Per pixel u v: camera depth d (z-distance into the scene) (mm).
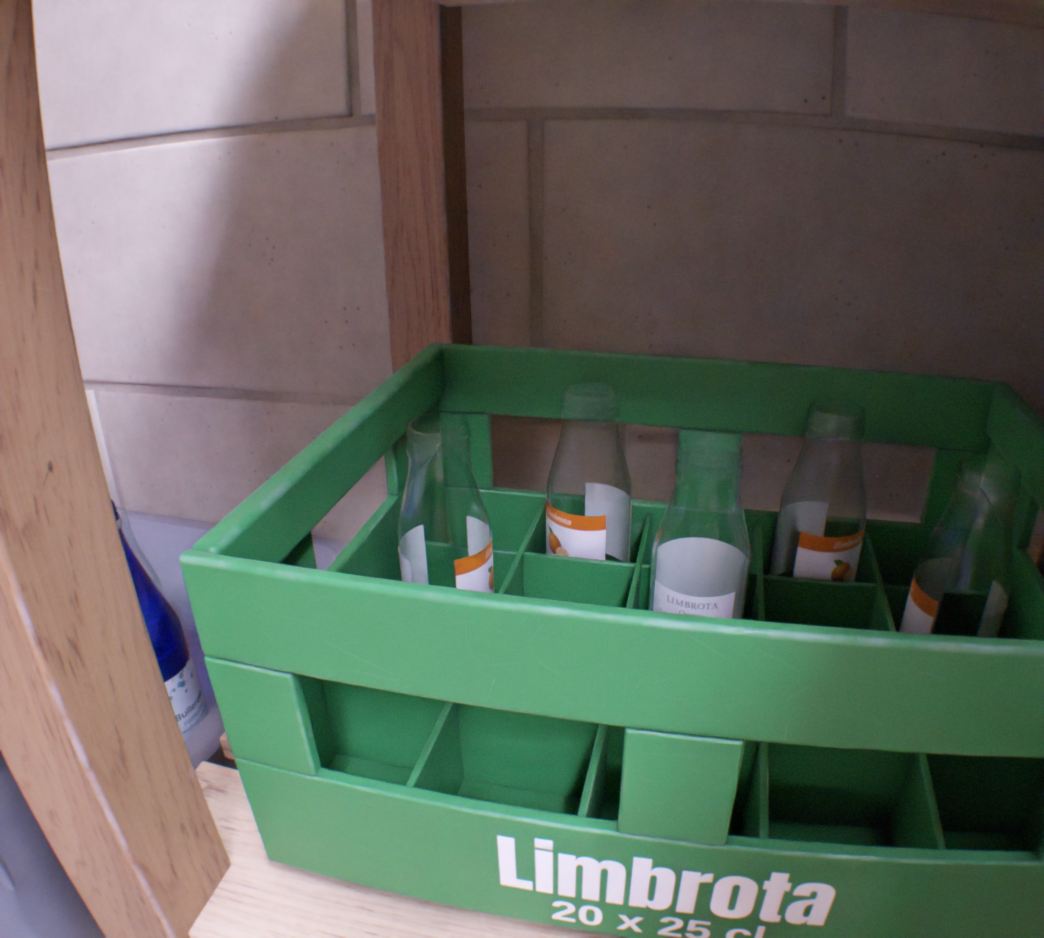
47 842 451
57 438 258
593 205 704
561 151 690
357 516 903
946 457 502
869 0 489
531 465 826
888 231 653
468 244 745
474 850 327
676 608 440
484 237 739
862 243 663
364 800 329
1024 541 423
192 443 916
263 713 320
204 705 691
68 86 762
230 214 785
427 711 401
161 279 835
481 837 322
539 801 402
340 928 348
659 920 322
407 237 658
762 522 552
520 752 399
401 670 290
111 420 933
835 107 625
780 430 522
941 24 571
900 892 286
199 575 295
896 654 242
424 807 321
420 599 274
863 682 248
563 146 688
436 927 351
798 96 626
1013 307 651
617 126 671
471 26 660
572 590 523
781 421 519
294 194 761
